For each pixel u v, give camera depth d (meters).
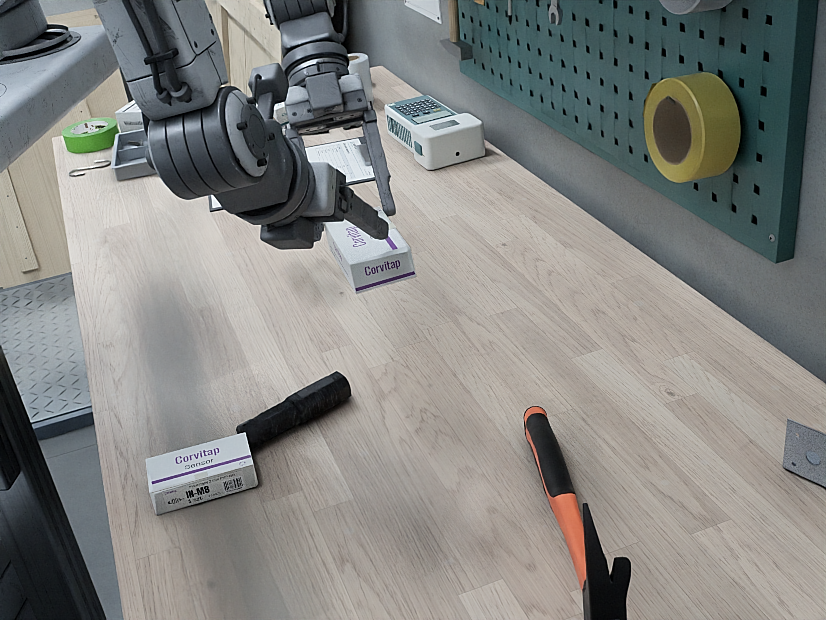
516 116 1.736
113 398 1.226
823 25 0.971
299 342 1.291
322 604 0.891
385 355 1.240
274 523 0.992
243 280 1.464
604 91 1.366
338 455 1.076
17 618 1.499
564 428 1.072
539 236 1.478
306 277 1.449
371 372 1.210
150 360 1.295
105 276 1.529
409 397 1.155
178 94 0.606
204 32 0.625
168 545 0.982
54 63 1.011
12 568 1.490
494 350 1.222
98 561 2.256
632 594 0.860
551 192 1.610
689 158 1.101
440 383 1.173
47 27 1.131
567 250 1.429
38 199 3.468
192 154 0.629
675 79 1.097
